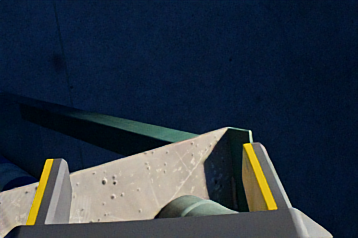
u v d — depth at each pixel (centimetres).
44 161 101.1
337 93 160.2
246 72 146.2
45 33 125.6
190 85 139.8
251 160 19.4
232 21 143.9
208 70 141.6
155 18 135.4
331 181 161.2
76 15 128.1
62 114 77.5
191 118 140.3
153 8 135.1
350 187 165.0
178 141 49.4
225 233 14.3
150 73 135.5
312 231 14.0
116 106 132.6
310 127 156.3
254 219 14.5
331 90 159.1
